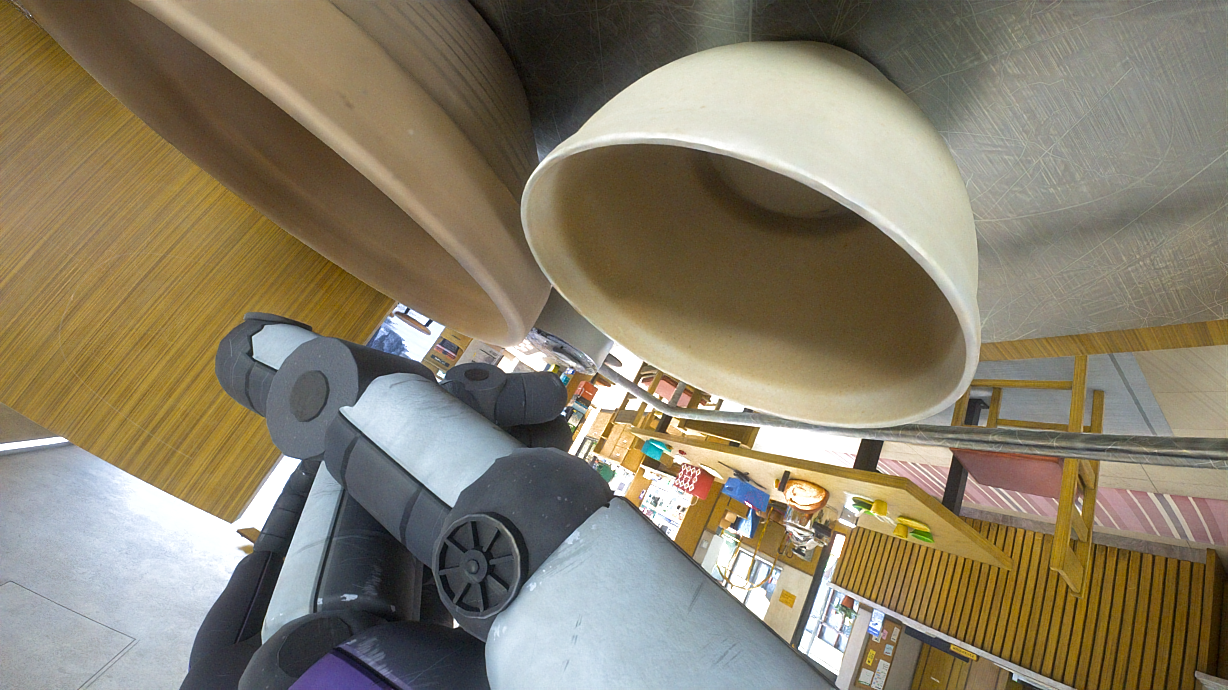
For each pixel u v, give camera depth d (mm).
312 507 100
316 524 94
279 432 92
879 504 1592
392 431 86
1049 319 205
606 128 99
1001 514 3194
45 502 2021
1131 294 169
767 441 4603
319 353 96
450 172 142
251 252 375
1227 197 121
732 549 8110
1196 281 149
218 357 107
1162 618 2097
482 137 166
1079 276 176
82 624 1543
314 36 111
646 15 172
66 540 1896
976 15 120
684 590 69
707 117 89
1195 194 126
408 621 80
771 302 228
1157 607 2142
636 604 64
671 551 77
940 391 127
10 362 285
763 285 231
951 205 95
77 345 308
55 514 1998
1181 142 117
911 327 161
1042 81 125
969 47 128
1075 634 2391
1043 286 191
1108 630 2278
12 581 1482
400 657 66
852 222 201
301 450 90
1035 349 230
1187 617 2015
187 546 2504
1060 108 129
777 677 61
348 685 61
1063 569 1110
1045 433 181
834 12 140
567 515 74
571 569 67
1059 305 195
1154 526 2188
